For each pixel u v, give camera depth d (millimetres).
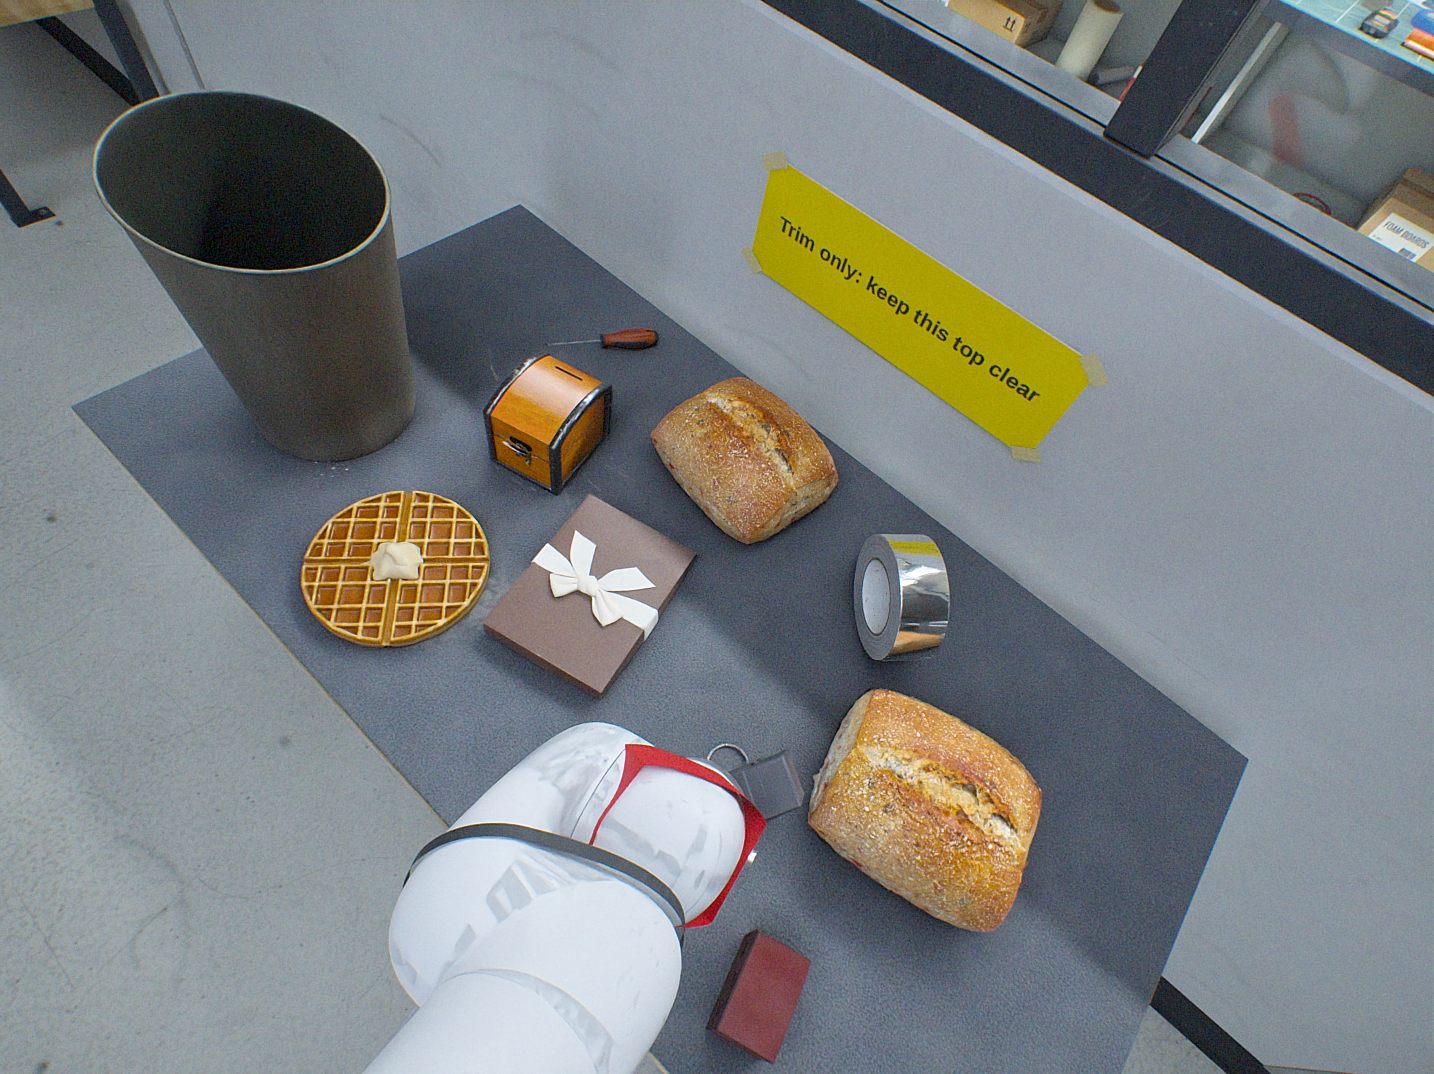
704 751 727
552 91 1012
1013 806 658
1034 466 850
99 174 602
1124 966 686
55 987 1130
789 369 1026
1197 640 842
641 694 747
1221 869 1041
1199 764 810
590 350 987
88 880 1207
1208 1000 1255
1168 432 722
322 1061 1136
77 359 1730
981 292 761
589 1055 268
